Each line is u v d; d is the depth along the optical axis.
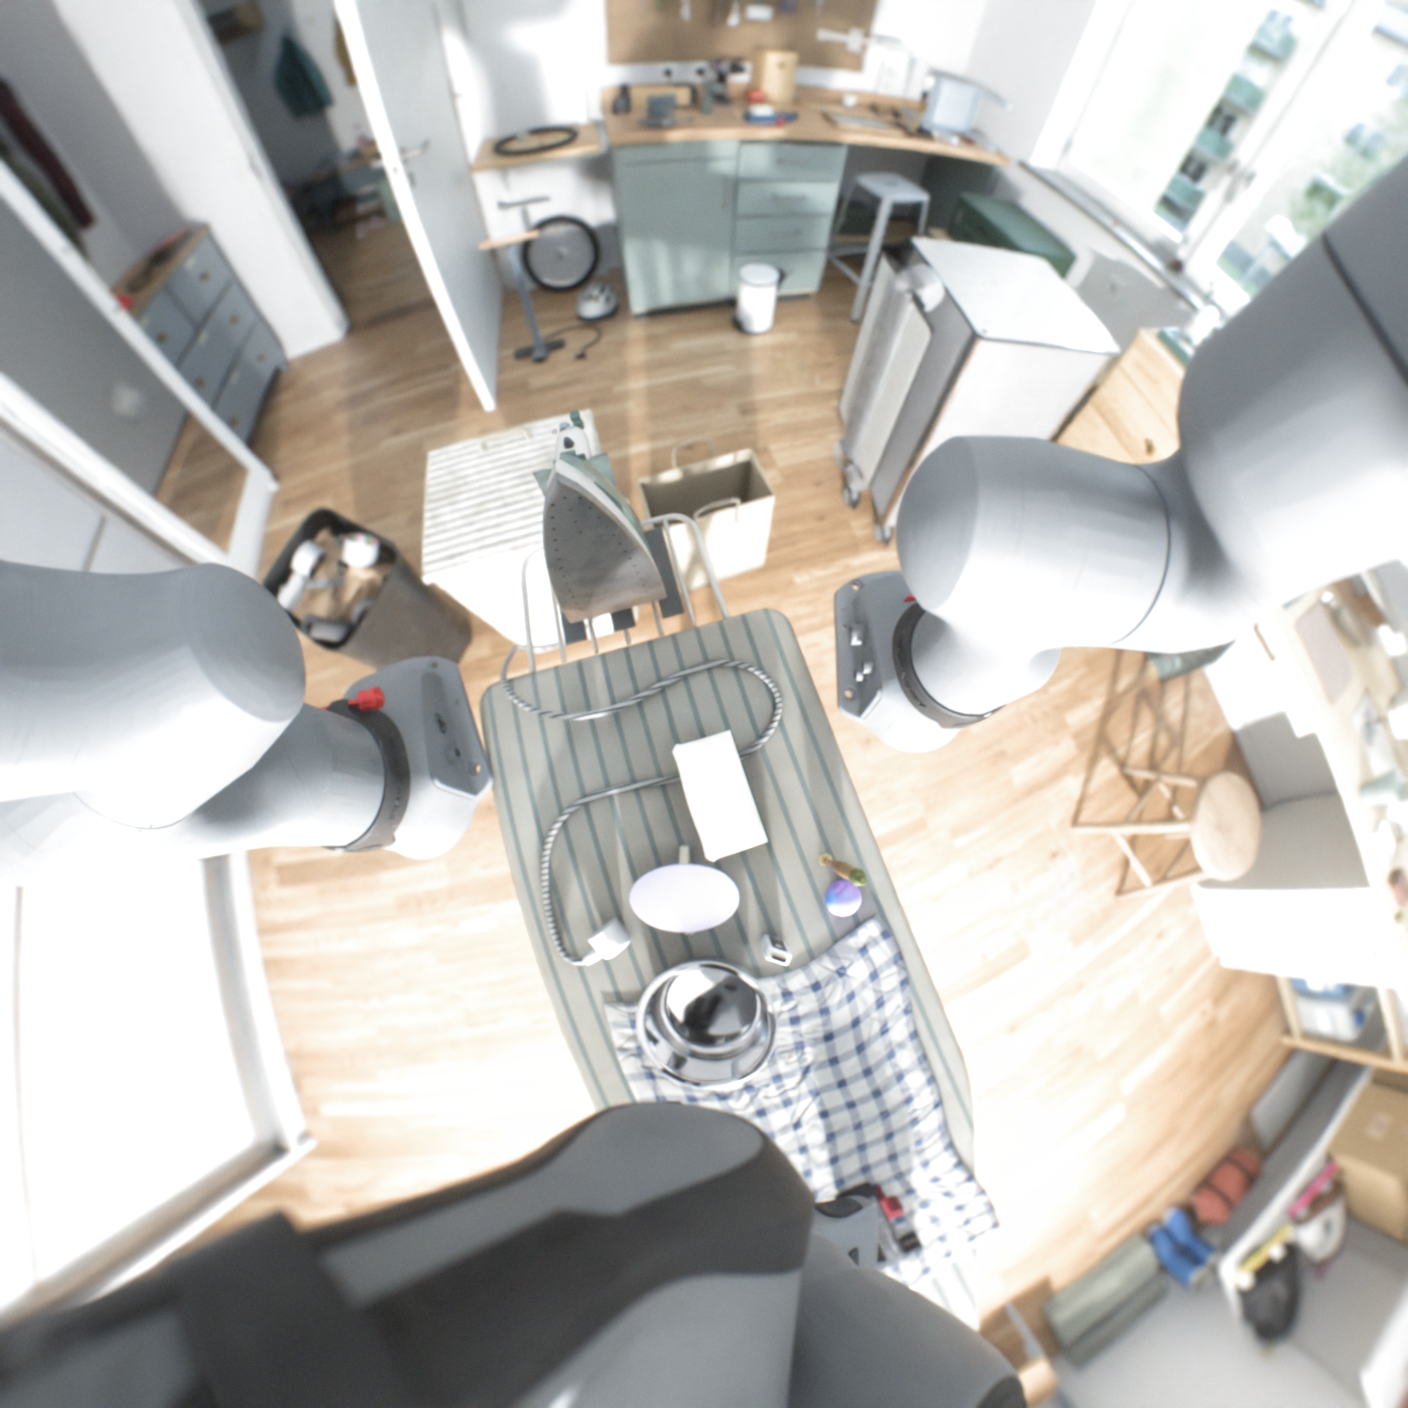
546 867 0.402
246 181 0.981
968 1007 1.034
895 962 0.410
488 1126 0.683
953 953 1.109
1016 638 0.243
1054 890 1.217
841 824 0.474
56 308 0.374
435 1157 0.589
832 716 1.393
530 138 1.424
